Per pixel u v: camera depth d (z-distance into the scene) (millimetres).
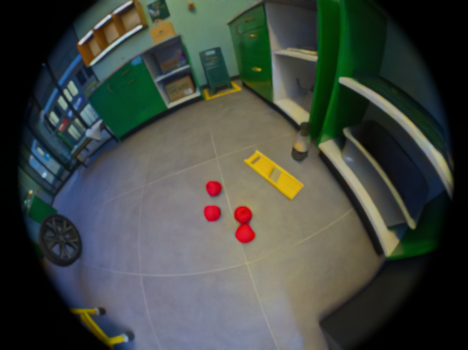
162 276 413
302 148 574
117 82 814
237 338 209
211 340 204
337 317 135
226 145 838
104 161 1237
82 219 696
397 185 306
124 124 1209
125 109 1084
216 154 806
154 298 335
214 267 430
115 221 633
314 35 482
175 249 495
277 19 406
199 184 695
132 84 921
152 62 984
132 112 1154
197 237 521
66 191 1278
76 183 1243
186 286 383
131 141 1281
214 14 864
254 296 332
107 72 896
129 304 284
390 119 310
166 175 788
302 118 709
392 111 152
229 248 472
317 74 387
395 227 224
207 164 771
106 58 740
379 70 242
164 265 448
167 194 695
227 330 241
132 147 1173
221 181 680
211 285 382
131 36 710
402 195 268
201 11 789
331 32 221
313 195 531
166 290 368
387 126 343
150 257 475
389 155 349
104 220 651
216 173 717
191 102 1415
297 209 513
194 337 211
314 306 244
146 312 273
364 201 348
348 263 305
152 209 649
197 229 544
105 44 546
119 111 1061
